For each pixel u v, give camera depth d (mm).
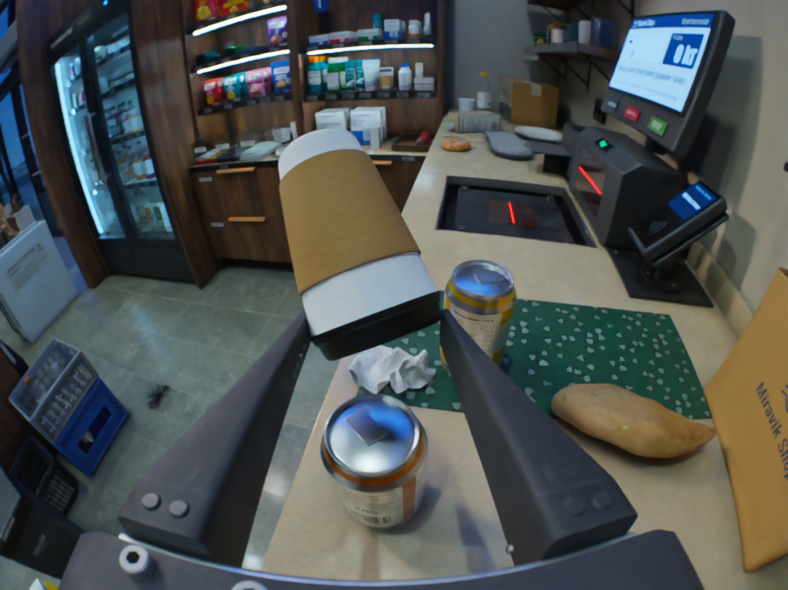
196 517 50
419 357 346
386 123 1800
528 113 1387
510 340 400
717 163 421
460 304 295
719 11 227
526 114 1392
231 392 94
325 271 144
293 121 1849
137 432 1215
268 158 1691
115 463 1071
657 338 384
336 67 1487
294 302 1925
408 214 666
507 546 66
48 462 907
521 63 1515
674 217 407
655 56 426
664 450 233
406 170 1640
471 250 559
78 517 816
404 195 1724
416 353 390
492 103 1693
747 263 357
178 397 1392
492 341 309
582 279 493
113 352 1594
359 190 151
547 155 852
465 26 1451
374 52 1608
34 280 1600
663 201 477
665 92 402
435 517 247
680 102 362
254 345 1666
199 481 59
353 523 244
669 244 407
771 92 231
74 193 1775
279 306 1901
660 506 218
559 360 371
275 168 1685
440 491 265
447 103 1746
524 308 443
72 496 863
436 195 738
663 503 220
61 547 526
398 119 1834
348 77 1504
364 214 148
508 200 772
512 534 67
